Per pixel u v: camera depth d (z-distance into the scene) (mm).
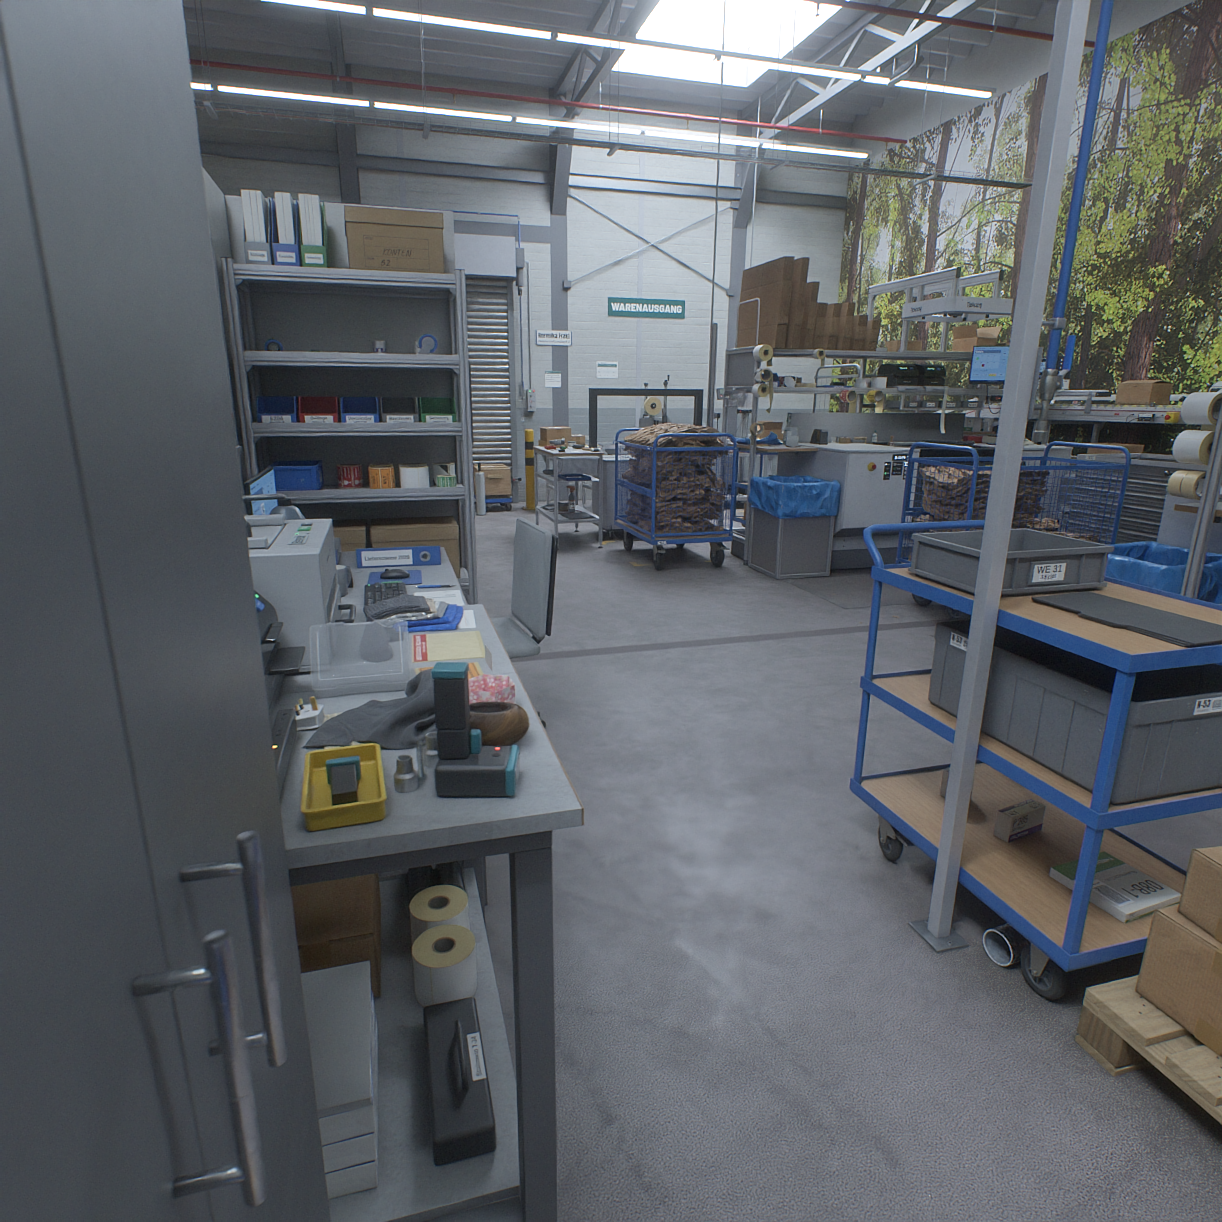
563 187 9417
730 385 6672
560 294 9894
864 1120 1525
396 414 3284
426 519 3662
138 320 447
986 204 8218
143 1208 359
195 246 606
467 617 1751
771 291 6101
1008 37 7793
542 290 9823
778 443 6717
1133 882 1913
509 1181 1180
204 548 566
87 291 370
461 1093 1266
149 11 519
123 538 396
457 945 1537
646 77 8923
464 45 8300
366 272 3087
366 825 901
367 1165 1154
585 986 1867
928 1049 1693
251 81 8417
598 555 6960
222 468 648
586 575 6175
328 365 3137
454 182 9223
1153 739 1610
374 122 5719
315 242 3090
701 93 9400
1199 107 6066
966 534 2221
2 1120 246
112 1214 324
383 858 914
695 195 10003
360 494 3304
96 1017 322
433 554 3033
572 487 7535
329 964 1486
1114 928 1785
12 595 276
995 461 1721
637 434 6782
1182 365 6332
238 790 622
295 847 857
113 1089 334
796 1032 1736
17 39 313
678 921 2101
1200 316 6167
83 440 352
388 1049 1416
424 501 3768
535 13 7587
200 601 543
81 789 323
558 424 10325
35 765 285
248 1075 395
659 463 6075
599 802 2715
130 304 434
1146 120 6482
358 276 3083
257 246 3017
